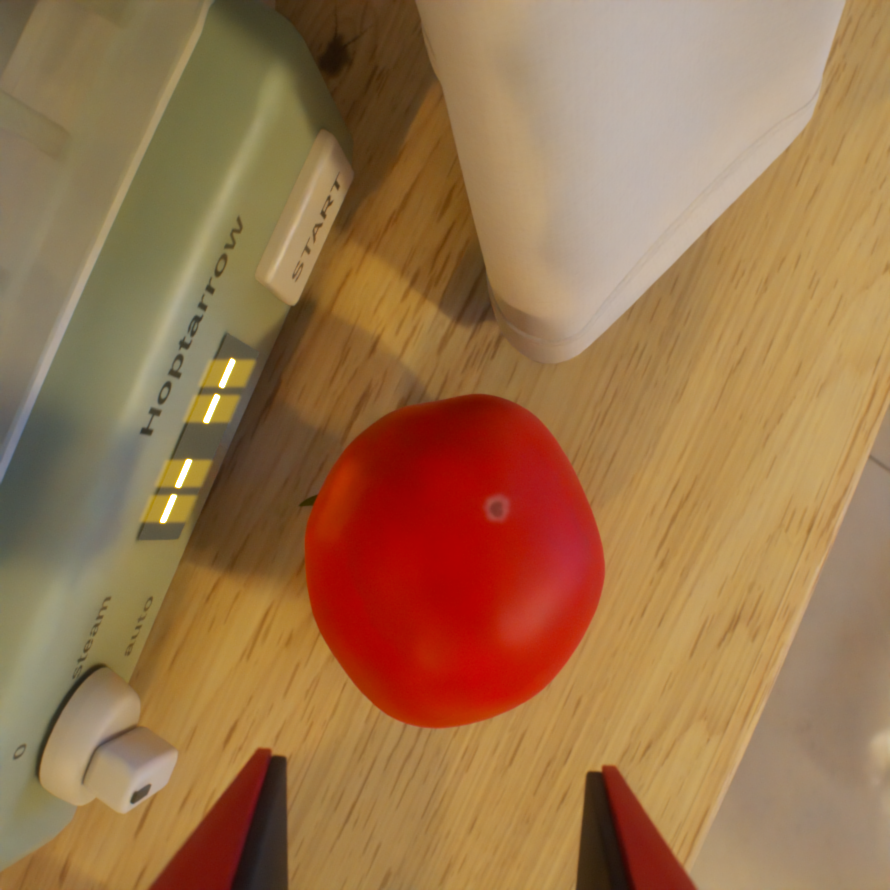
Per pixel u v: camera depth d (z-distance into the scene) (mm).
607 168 161
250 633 236
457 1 113
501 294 204
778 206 245
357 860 238
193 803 235
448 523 175
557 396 241
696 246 244
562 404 241
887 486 1129
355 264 238
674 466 243
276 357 236
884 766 1131
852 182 247
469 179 163
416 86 238
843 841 1127
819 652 1124
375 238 238
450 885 240
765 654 245
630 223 191
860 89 247
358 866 238
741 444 245
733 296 244
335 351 237
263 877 101
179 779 235
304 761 237
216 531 235
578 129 143
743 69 186
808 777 1124
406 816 239
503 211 163
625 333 242
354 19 237
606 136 152
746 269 245
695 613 244
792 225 246
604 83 138
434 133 239
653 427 243
